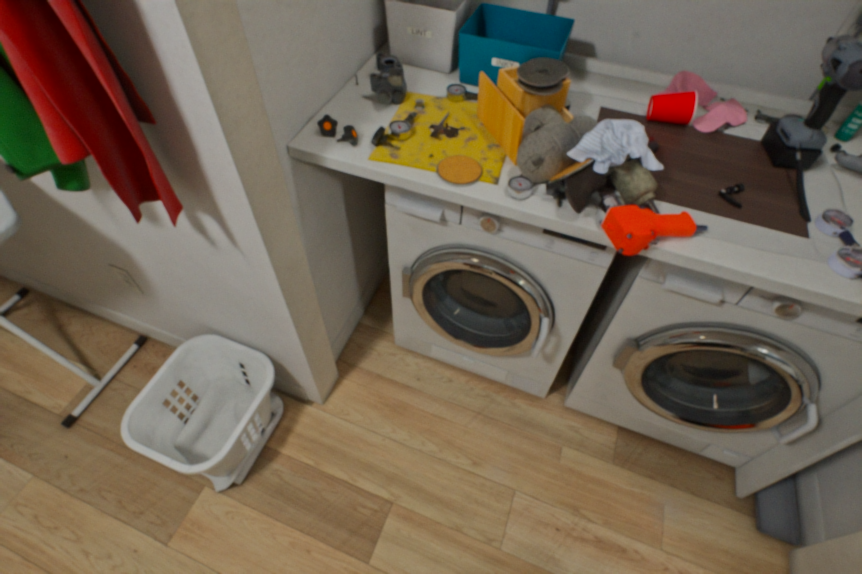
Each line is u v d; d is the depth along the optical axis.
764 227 0.925
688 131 1.123
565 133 0.990
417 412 1.649
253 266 1.109
